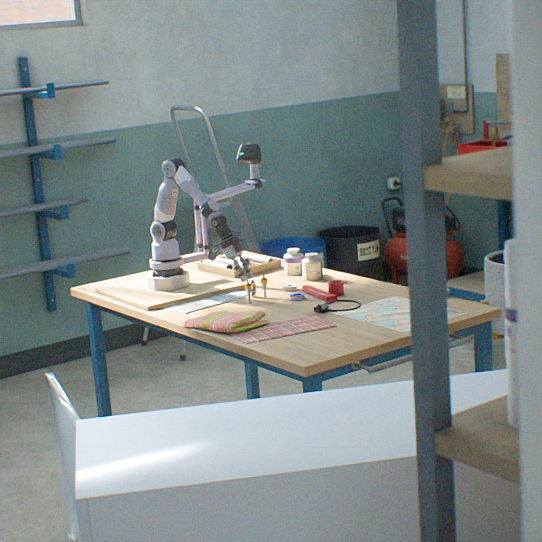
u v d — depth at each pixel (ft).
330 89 22.777
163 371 19.247
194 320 11.867
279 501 6.542
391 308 11.985
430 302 4.910
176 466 6.702
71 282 20.020
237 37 21.322
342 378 18.231
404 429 7.014
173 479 6.519
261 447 6.895
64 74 19.394
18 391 18.759
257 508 6.530
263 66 21.756
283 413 7.438
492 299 18.133
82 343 20.316
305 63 22.326
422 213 4.821
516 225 3.188
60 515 13.961
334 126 22.968
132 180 20.446
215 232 20.934
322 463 6.591
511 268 4.865
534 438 3.259
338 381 18.102
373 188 23.804
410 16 4.657
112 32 19.808
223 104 21.349
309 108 22.537
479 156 4.952
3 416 17.620
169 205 13.097
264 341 11.160
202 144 21.202
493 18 21.516
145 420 7.495
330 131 22.926
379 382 17.915
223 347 11.349
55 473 15.263
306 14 22.175
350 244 22.134
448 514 5.164
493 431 5.005
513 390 4.988
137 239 20.675
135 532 6.448
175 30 20.531
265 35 21.684
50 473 15.275
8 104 18.886
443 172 4.683
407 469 6.621
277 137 22.181
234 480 6.473
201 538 6.517
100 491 6.428
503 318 18.004
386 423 7.134
